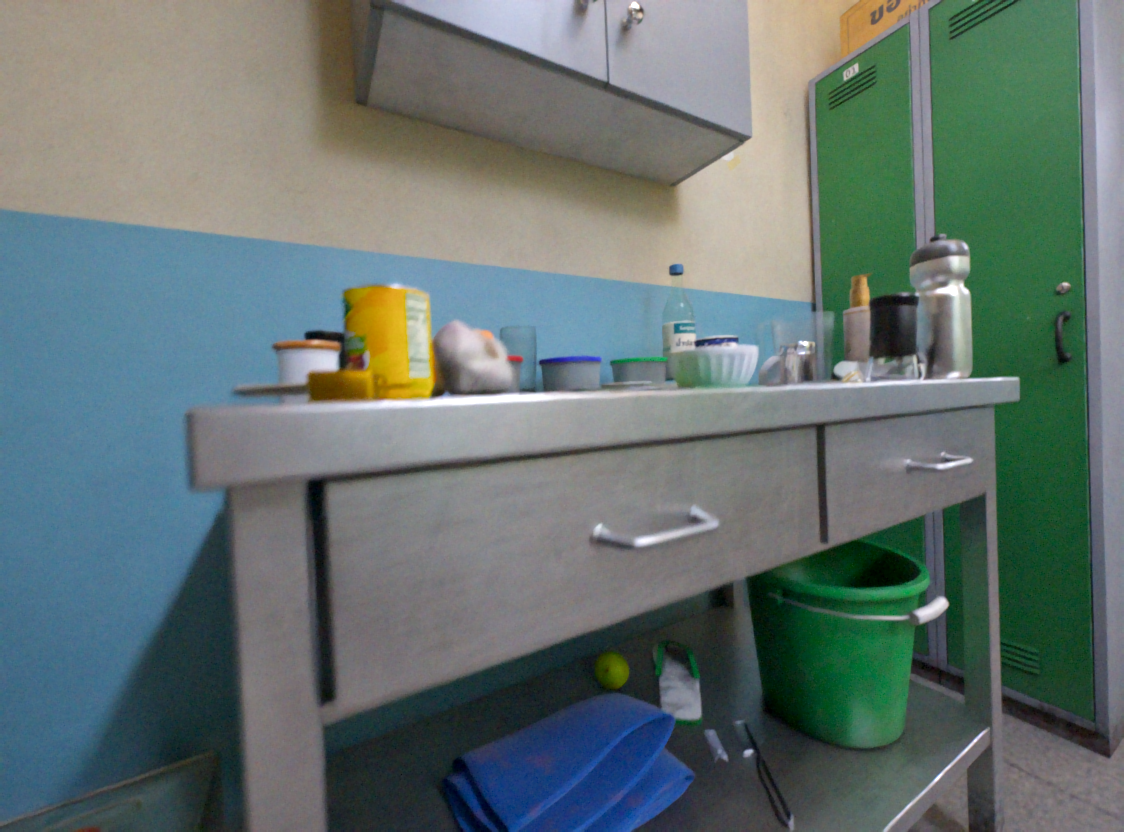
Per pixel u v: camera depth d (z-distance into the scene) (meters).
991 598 0.744
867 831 0.582
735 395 0.394
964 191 1.114
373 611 0.263
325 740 0.773
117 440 0.645
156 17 0.668
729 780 0.669
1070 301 0.969
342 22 0.792
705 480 0.398
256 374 0.727
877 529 0.575
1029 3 1.001
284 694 0.253
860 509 0.523
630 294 1.105
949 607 1.181
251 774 0.245
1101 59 0.948
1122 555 1.011
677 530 0.336
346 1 0.795
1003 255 1.058
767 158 1.367
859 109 1.311
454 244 0.889
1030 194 1.014
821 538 0.499
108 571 0.639
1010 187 1.042
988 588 0.743
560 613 0.325
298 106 0.758
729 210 1.282
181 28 0.683
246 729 0.244
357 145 0.803
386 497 0.267
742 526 0.422
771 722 0.782
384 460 0.251
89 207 0.632
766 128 1.366
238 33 0.718
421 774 0.705
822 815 0.607
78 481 0.625
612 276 1.078
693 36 0.881
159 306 0.668
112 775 0.640
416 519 0.275
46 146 0.611
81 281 0.627
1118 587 0.993
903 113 1.217
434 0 0.632
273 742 0.250
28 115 0.603
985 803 0.760
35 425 0.605
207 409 0.213
